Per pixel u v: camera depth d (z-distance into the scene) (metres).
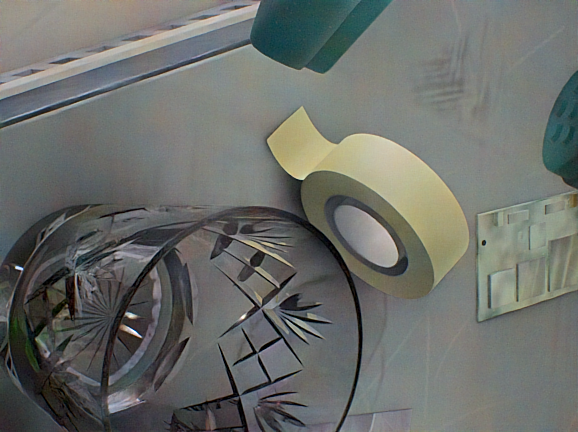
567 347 0.537
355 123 0.441
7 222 0.362
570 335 0.537
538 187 0.509
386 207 0.391
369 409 0.466
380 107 0.447
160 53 0.411
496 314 0.502
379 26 0.442
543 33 0.497
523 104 0.496
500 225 0.492
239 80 0.407
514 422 0.522
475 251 0.490
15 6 1.096
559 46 0.505
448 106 0.469
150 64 0.396
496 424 0.514
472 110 0.478
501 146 0.491
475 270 0.492
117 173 0.383
